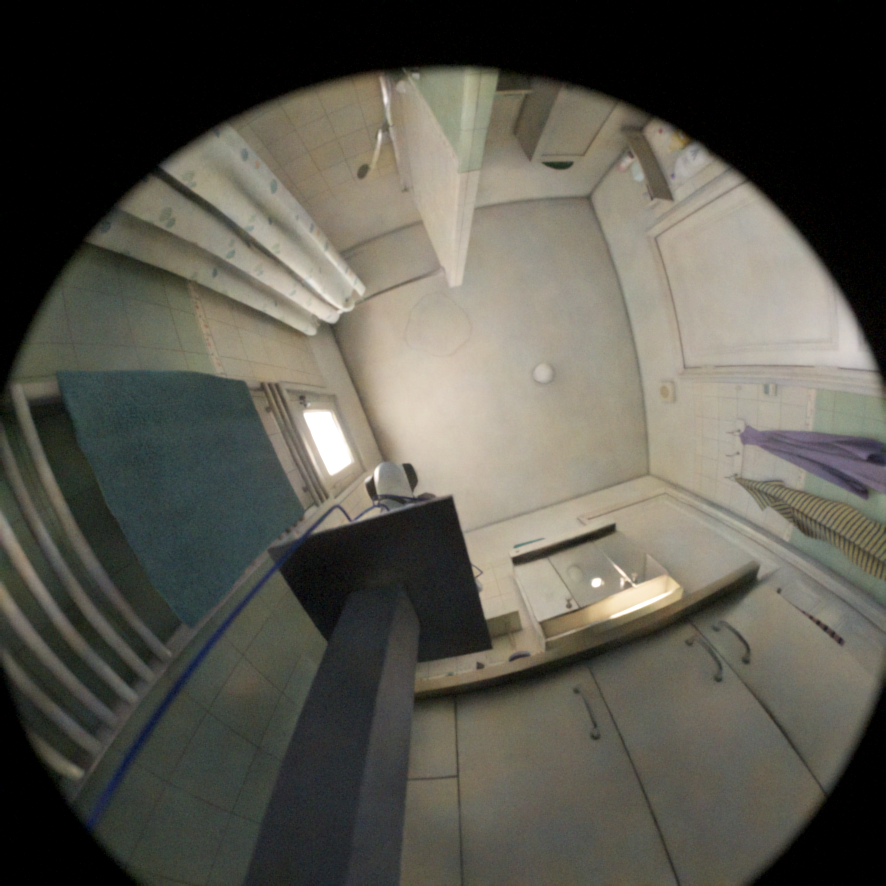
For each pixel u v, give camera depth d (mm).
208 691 351
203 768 264
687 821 188
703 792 209
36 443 105
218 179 171
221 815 239
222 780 283
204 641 386
